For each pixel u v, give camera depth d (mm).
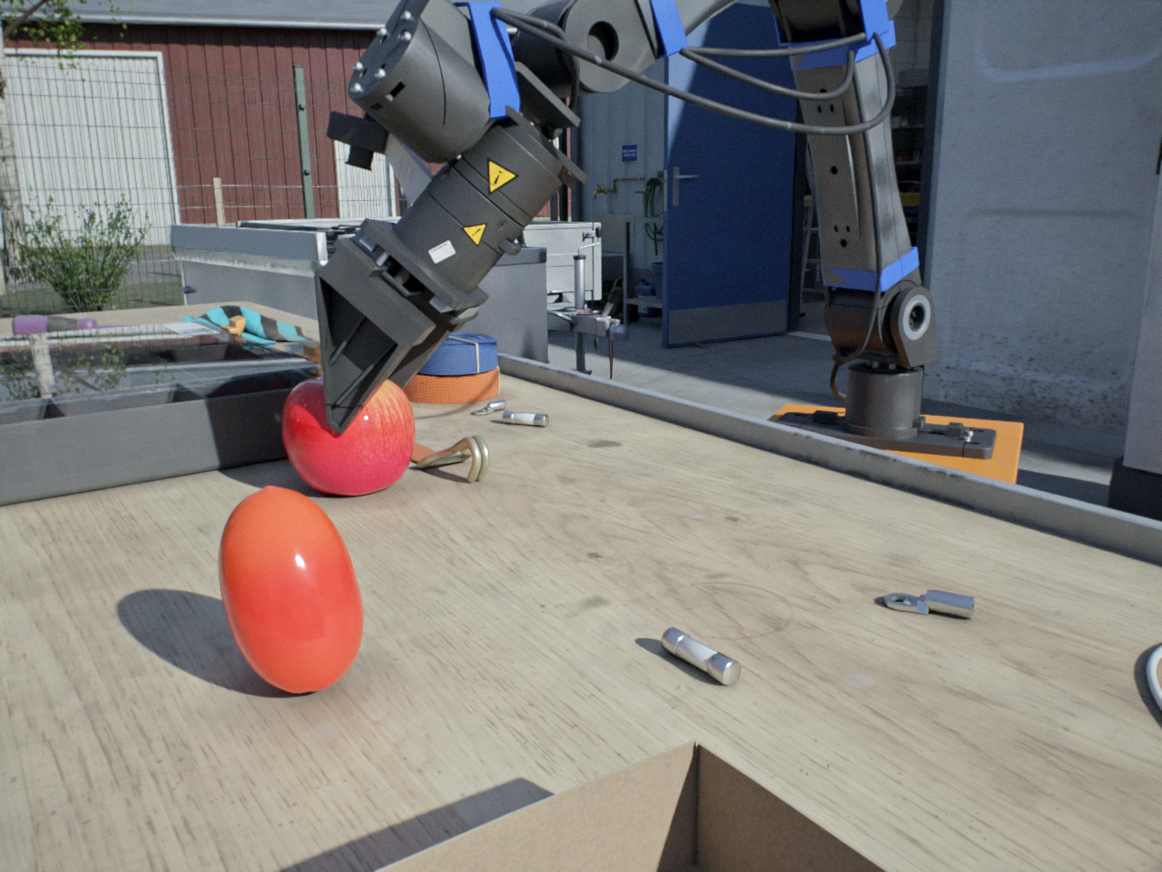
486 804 307
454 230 571
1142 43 1772
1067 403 1980
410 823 298
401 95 518
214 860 283
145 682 386
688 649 391
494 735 346
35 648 416
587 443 741
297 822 299
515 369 1009
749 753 333
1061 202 1928
